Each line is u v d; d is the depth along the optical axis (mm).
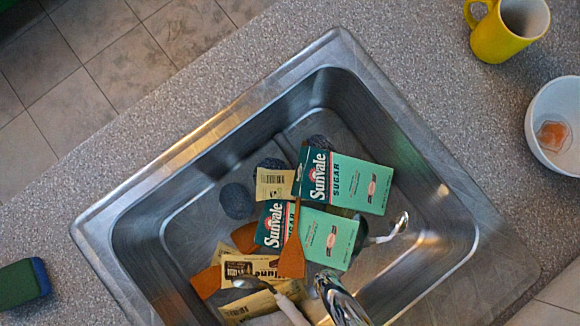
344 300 270
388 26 607
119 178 578
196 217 741
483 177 581
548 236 571
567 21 610
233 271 689
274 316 721
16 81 1533
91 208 569
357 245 714
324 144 689
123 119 588
